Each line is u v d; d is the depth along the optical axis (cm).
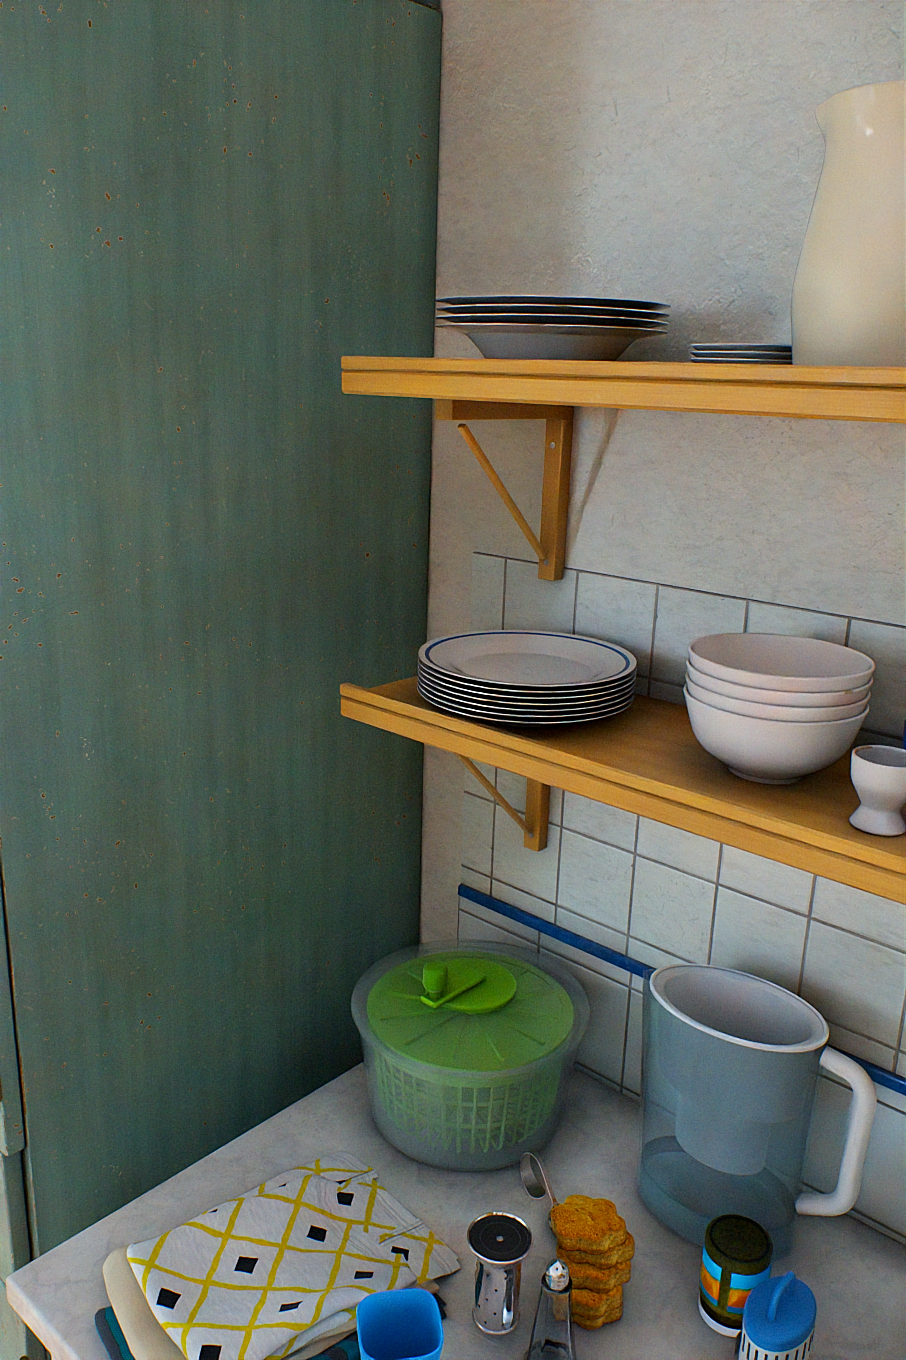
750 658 95.6
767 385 73.0
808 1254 102.0
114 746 102.2
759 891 107.4
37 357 88.9
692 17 96.1
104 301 92.3
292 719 118.5
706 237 99.0
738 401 74.5
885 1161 103.1
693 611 106.6
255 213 101.7
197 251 97.9
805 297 76.9
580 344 90.6
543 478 113.9
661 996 101.4
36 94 84.5
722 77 95.3
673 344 103.2
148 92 91.3
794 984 106.6
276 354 106.9
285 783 119.7
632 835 116.7
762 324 96.9
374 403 118.0
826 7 88.3
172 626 104.3
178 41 92.4
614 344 92.3
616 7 100.8
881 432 91.6
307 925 127.1
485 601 124.8
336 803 126.5
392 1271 95.7
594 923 122.6
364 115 108.9
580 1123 119.0
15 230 85.5
